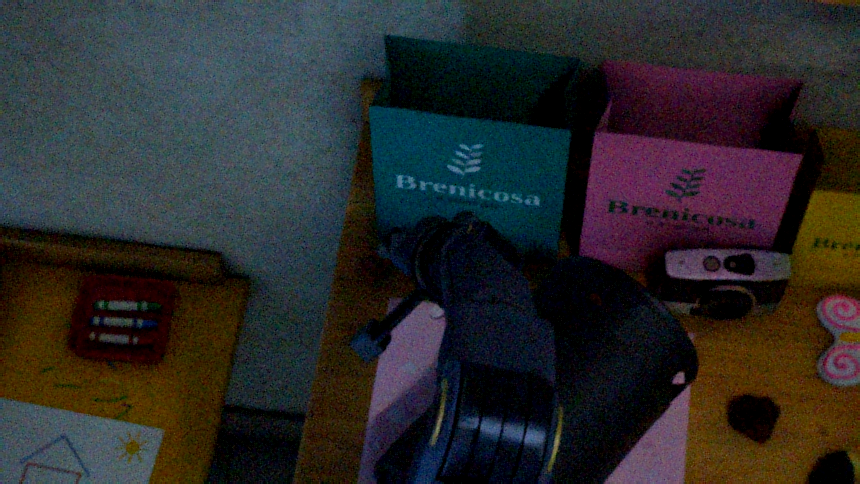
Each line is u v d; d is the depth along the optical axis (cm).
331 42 168.3
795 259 161.6
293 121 181.6
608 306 146.9
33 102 185.7
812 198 152.0
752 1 153.6
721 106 154.8
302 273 211.1
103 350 208.2
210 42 171.2
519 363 103.9
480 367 100.5
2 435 202.8
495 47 165.1
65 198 203.2
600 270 149.3
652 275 167.2
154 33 171.2
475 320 107.1
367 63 170.5
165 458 201.1
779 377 161.3
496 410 98.2
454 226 137.0
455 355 103.6
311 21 165.7
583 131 172.4
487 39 164.2
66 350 208.6
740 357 162.5
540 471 99.0
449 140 151.8
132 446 201.8
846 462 154.0
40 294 212.7
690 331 164.0
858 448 157.5
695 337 163.6
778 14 154.7
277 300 218.4
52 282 213.5
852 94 163.5
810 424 158.8
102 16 170.0
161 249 209.4
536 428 98.2
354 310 165.7
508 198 158.6
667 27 158.6
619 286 147.8
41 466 200.7
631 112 157.6
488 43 164.7
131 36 172.3
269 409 249.2
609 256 165.3
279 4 164.1
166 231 206.7
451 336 105.8
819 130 154.8
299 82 175.1
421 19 162.9
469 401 98.2
